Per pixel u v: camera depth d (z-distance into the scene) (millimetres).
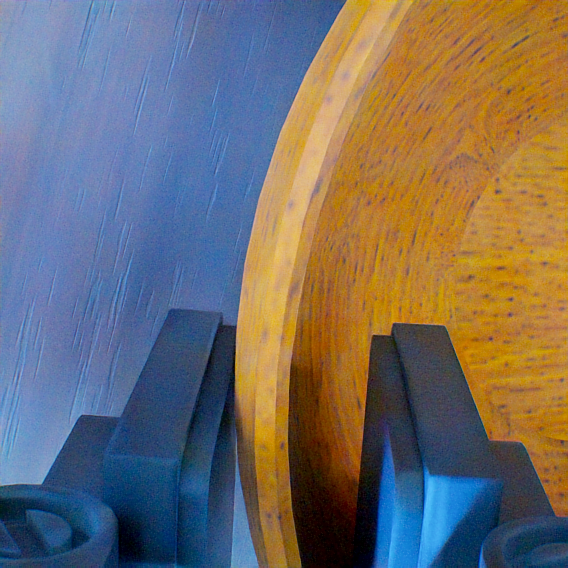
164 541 76
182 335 101
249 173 135
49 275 130
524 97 132
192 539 77
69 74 126
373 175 119
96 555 66
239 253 136
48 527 70
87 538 72
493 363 140
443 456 77
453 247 135
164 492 75
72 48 126
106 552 66
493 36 122
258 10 132
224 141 133
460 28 117
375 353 104
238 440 91
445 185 131
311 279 111
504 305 139
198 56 130
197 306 136
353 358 123
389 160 120
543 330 142
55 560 65
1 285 128
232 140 133
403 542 77
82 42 126
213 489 82
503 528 72
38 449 133
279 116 135
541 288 141
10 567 64
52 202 128
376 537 89
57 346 132
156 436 78
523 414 143
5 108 125
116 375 134
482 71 125
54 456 134
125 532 76
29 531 71
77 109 127
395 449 81
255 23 132
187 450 79
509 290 139
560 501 143
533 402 143
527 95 132
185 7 129
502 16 121
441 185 130
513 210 137
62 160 128
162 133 131
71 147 128
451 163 130
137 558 76
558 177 139
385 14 80
